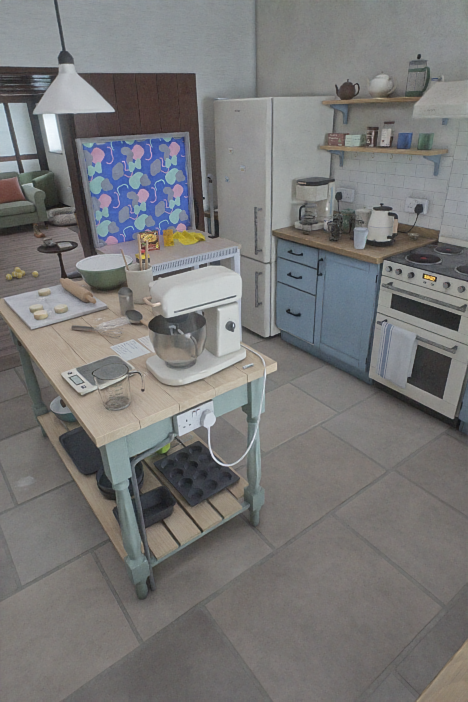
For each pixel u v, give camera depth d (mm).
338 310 3067
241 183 3354
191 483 2101
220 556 1963
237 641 1647
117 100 3137
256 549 1988
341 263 2919
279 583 1843
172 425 1565
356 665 1565
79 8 2901
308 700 1477
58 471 2458
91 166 3068
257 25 3639
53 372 1673
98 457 2290
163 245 3281
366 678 1529
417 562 1908
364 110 3103
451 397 2558
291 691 1501
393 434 2649
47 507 2234
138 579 1716
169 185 3454
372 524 2087
